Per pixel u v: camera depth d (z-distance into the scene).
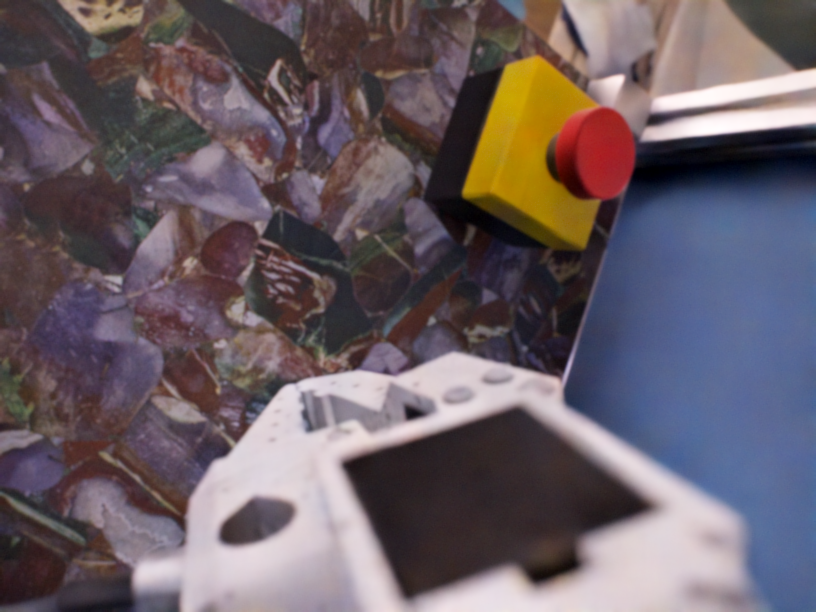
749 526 0.284
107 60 0.233
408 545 0.055
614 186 0.279
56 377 0.236
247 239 0.271
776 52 1.022
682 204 0.366
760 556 0.277
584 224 0.308
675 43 1.188
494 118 0.289
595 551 0.050
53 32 0.223
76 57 0.228
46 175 0.227
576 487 0.059
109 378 0.247
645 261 0.373
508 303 0.359
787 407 0.287
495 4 0.329
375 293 0.309
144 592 0.105
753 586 0.275
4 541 0.233
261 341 0.280
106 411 0.248
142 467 0.258
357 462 0.072
